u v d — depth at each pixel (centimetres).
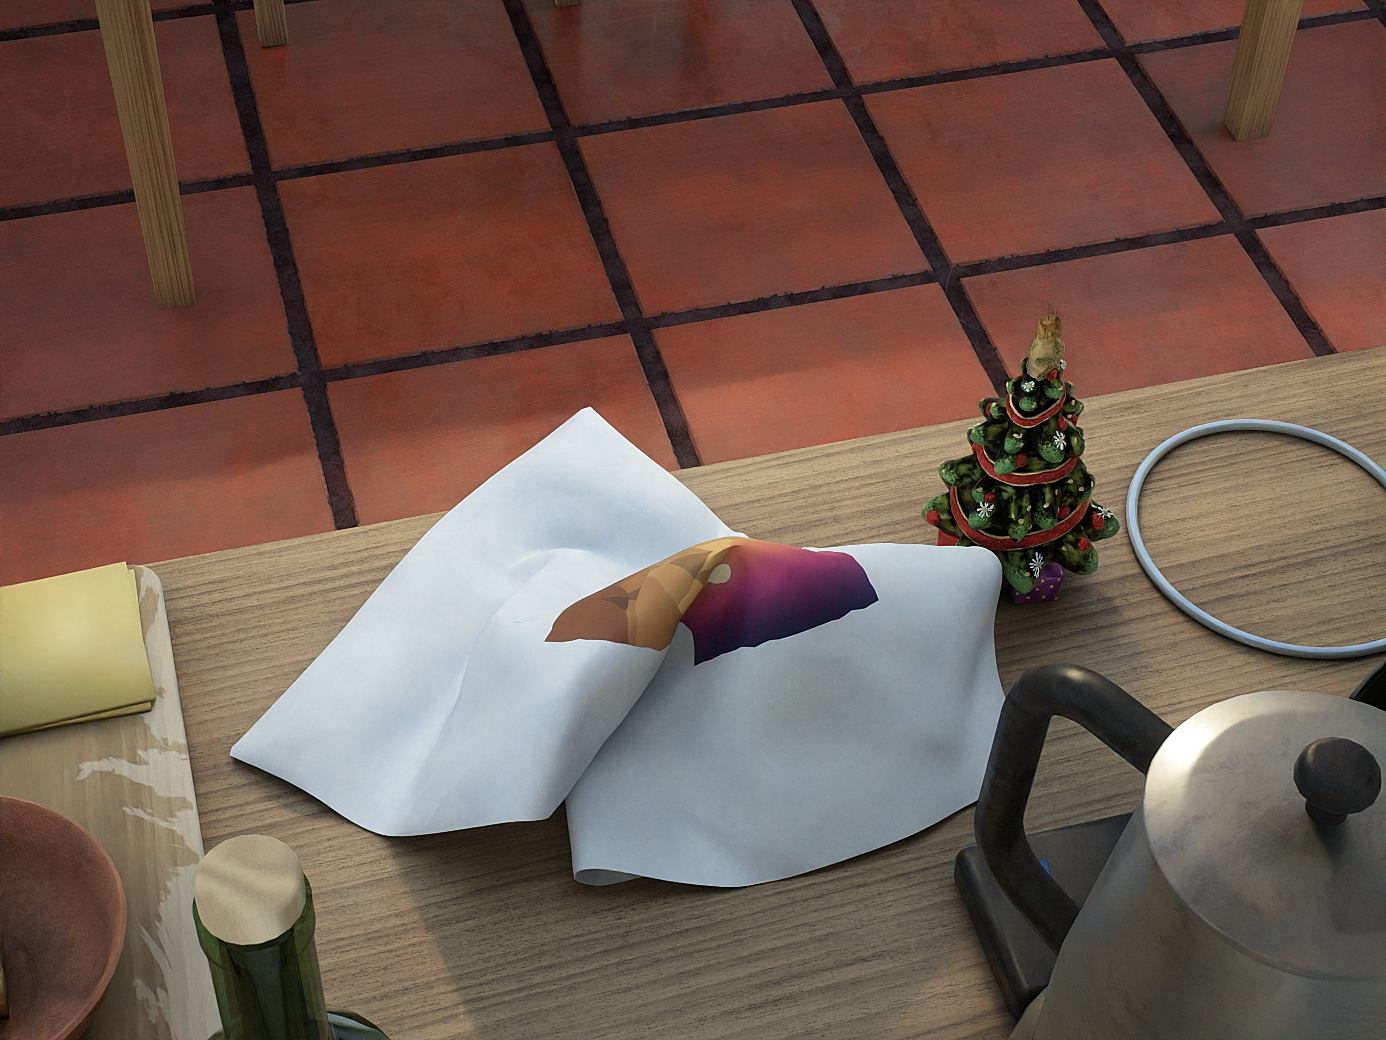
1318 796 75.5
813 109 291.9
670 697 105.0
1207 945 76.3
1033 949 97.1
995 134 289.0
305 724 105.7
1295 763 76.6
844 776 102.3
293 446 249.2
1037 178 283.1
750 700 101.3
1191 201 280.5
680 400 255.1
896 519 117.1
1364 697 99.1
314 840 103.0
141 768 103.0
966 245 274.2
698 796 102.8
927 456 120.2
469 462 248.0
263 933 63.3
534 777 97.7
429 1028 96.6
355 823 103.7
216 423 251.4
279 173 281.8
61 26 301.8
